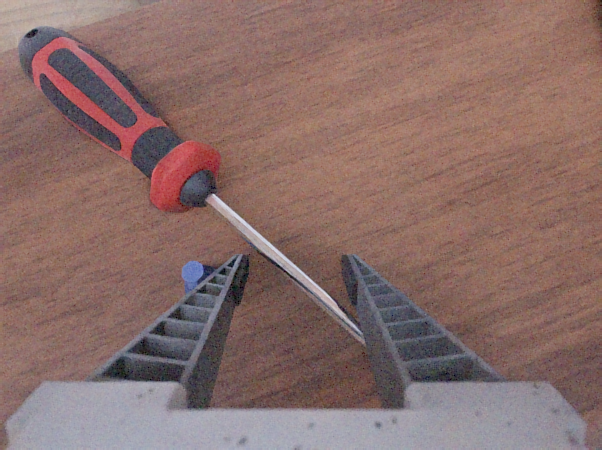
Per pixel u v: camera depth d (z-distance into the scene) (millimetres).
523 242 191
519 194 199
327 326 183
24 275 198
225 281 155
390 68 226
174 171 176
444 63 225
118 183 212
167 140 188
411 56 228
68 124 225
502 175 202
